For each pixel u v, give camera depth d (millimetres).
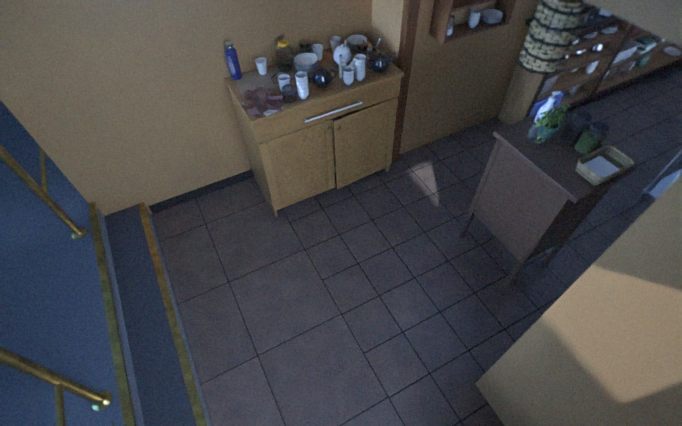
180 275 2846
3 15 1893
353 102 2651
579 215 2313
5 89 2112
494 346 2498
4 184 2994
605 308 1240
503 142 2204
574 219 2324
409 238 3027
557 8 1162
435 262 2890
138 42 2257
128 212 3014
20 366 1499
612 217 3133
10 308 2354
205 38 2419
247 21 2467
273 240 3029
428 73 3037
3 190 2955
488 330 2564
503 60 3361
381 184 3385
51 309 2347
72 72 2206
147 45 2291
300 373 2408
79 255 2584
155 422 2104
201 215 3191
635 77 4080
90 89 2314
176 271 2867
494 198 2474
